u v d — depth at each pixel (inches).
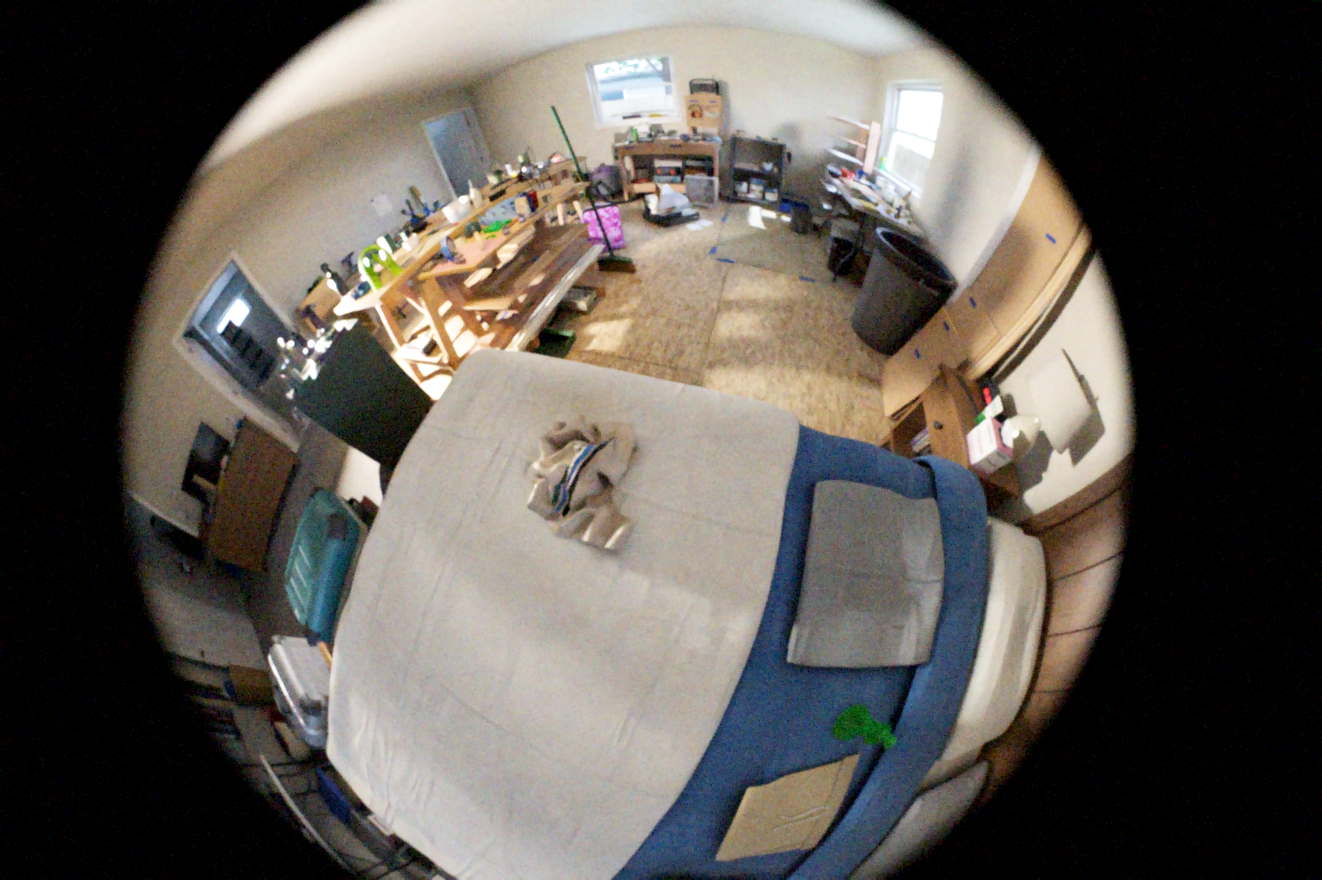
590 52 48.39
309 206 40.44
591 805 9.74
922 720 6.93
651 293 72.33
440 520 21.78
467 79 49.30
